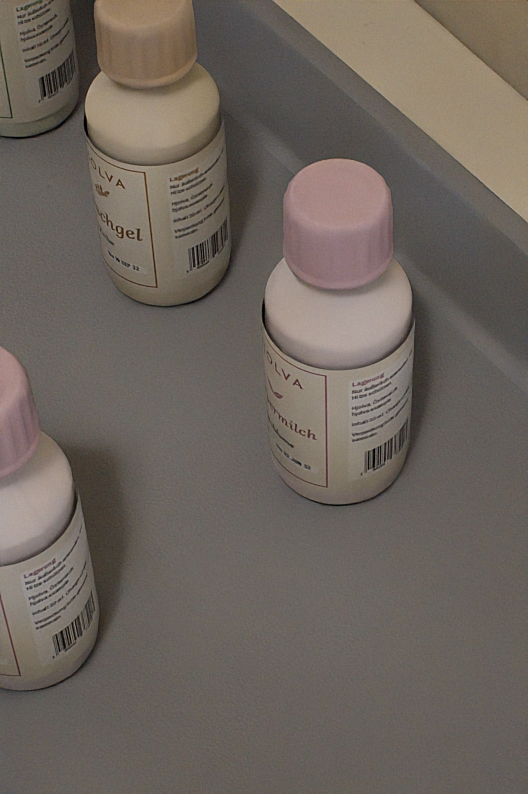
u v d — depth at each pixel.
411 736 0.407
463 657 0.418
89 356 0.471
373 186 0.386
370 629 0.423
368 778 0.402
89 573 0.403
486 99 0.526
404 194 0.470
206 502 0.445
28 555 0.378
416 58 0.536
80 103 0.523
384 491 0.445
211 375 0.466
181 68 0.428
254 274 0.485
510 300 0.453
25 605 0.388
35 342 0.474
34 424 0.365
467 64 0.534
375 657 0.419
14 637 0.396
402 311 0.403
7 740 0.409
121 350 0.472
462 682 0.415
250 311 0.478
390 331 0.401
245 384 0.464
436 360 0.467
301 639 0.422
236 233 0.493
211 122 0.441
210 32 0.513
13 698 0.415
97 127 0.439
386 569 0.432
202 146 0.443
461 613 0.425
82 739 0.409
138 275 0.469
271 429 0.434
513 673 0.416
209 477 0.449
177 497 0.446
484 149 0.514
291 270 0.394
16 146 0.514
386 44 0.540
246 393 0.463
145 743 0.408
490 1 0.538
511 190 0.505
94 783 0.403
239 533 0.439
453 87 0.529
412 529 0.439
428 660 0.418
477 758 0.404
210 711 0.412
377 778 0.402
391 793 0.400
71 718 0.412
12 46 0.488
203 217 0.458
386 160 0.469
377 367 0.405
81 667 0.420
